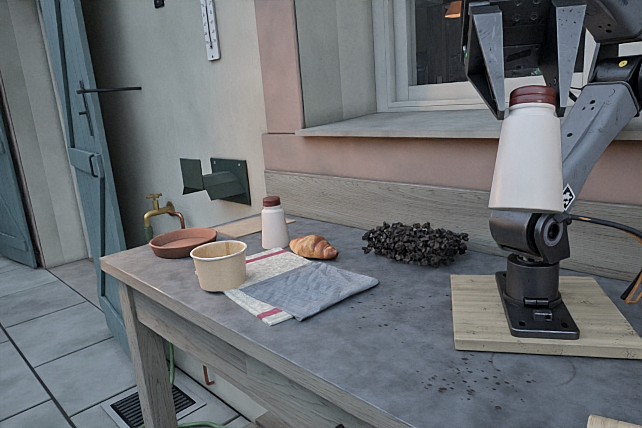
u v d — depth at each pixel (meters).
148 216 1.824
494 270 0.821
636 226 0.709
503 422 0.457
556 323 0.575
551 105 0.412
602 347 0.540
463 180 0.912
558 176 0.404
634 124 0.719
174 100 1.679
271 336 0.657
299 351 0.613
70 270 3.697
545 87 0.410
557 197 0.401
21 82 3.508
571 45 0.415
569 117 0.654
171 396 1.150
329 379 0.548
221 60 1.419
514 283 0.629
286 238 1.037
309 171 1.227
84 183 2.285
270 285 0.812
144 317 1.029
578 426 0.444
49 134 3.676
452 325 0.647
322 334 0.651
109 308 2.334
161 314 0.954
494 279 0.739
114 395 2.045
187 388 2.036
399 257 0.876
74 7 1.688
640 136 0.665
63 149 3.757
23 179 3.609
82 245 3.946
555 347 0.553
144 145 1.942
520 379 0.520
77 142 2.208
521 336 0.568
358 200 1.110
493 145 0.852
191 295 0.819
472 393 0.503
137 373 1.121
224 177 1.465
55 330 2.693
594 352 0.544
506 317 0.615
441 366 0.555
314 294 0.759
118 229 1.892
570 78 0.414
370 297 0.754
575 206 0.765
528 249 0.589
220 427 1.760
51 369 2.285
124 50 1.878
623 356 0.537
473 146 0.881
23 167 3.584
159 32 1.648
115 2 1.841
